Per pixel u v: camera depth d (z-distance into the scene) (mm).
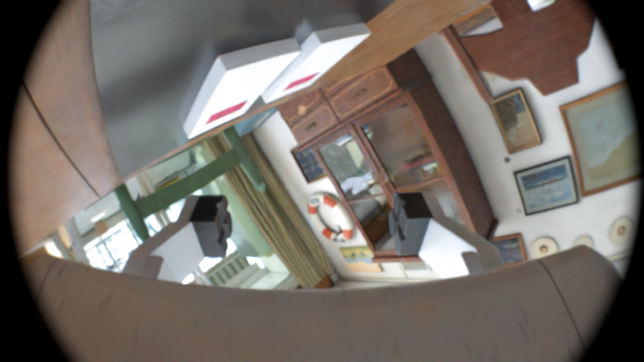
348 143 2198
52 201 176
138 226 516
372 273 3085
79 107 114
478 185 1672
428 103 1533
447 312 52
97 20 70
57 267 52
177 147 331
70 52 74
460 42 609
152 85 154
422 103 1494
